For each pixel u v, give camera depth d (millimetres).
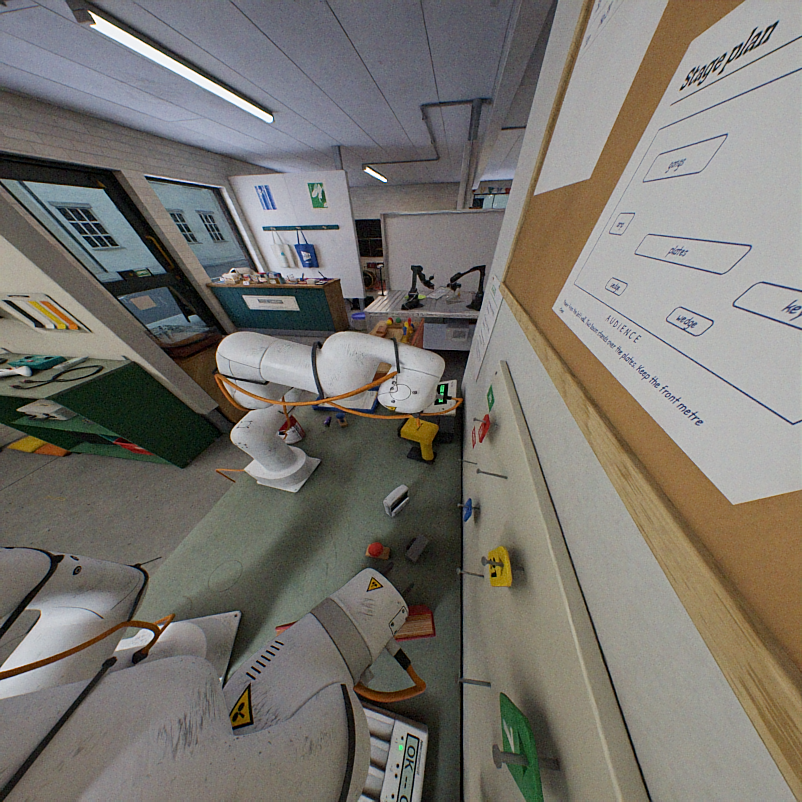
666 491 90
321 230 3659
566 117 245
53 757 107
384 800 280
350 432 822
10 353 1429
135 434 1369
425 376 318
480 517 356
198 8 1093
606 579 126
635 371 111
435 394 384
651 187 118
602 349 137
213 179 3146
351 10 1120
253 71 1534
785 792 61
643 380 106
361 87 1732
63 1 1047
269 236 3838
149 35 1237
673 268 100
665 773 87
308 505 607
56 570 198
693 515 80
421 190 5715
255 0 1061
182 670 156
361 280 4177
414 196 5822
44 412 1428
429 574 482
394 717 336
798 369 61
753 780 66
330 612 229
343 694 176
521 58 1226
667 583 96
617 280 133
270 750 131
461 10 1133
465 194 2394
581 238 181
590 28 218
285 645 205
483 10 1135
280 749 133
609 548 127
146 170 2482
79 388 1131
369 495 626
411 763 297
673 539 81
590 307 155
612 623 119
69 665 232
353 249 3803
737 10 89
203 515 1388
